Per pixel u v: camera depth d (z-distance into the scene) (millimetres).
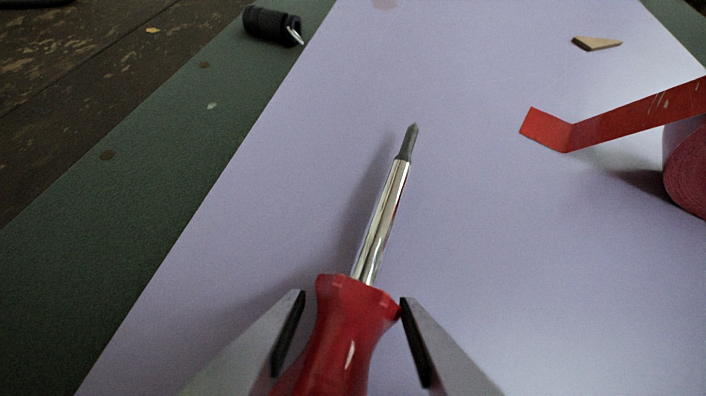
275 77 177
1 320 89
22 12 205
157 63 182
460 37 226
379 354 91
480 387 51
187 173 128
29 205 113
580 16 272
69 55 179
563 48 229
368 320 73
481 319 100
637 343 99
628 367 94
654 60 229
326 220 118
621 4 300
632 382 92
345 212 121
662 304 108
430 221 122
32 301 93
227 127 148
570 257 117
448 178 137
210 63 180
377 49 204
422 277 107
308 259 108
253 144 140
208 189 124
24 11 206
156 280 99
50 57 177
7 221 112
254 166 132
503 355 94
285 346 65
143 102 154
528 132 162
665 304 108
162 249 107
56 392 80
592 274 113
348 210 122
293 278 103
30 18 201
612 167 151
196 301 96
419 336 69
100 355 85
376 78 182
